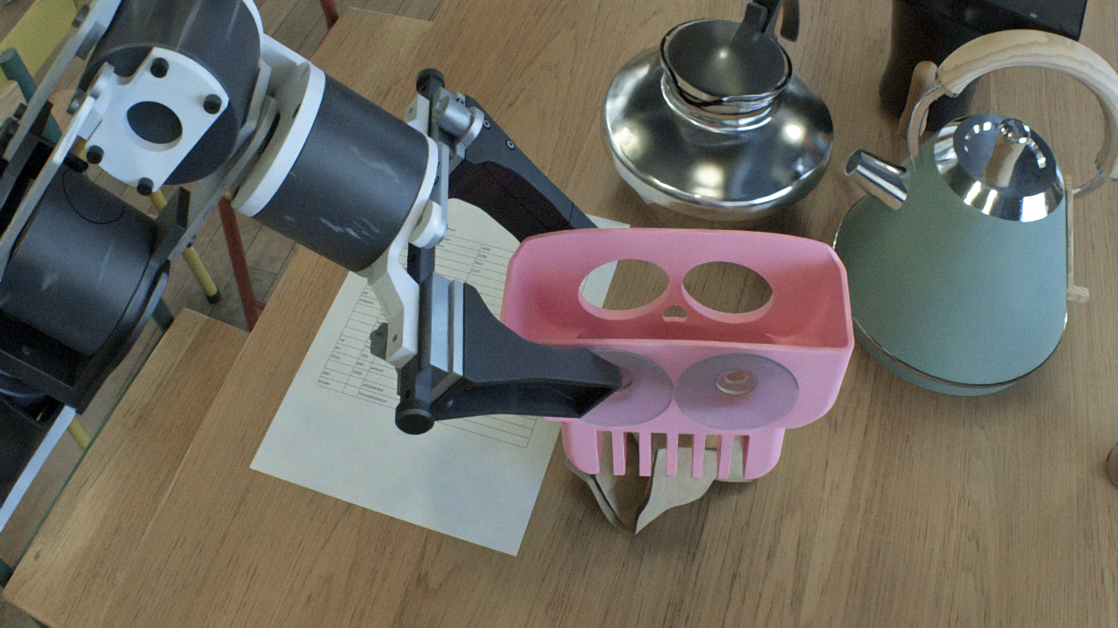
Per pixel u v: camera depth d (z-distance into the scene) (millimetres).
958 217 669
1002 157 666
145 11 296
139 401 1072
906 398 746
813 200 859
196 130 305
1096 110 940
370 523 684
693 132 744
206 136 312
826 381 408
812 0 1023
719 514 691
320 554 670
